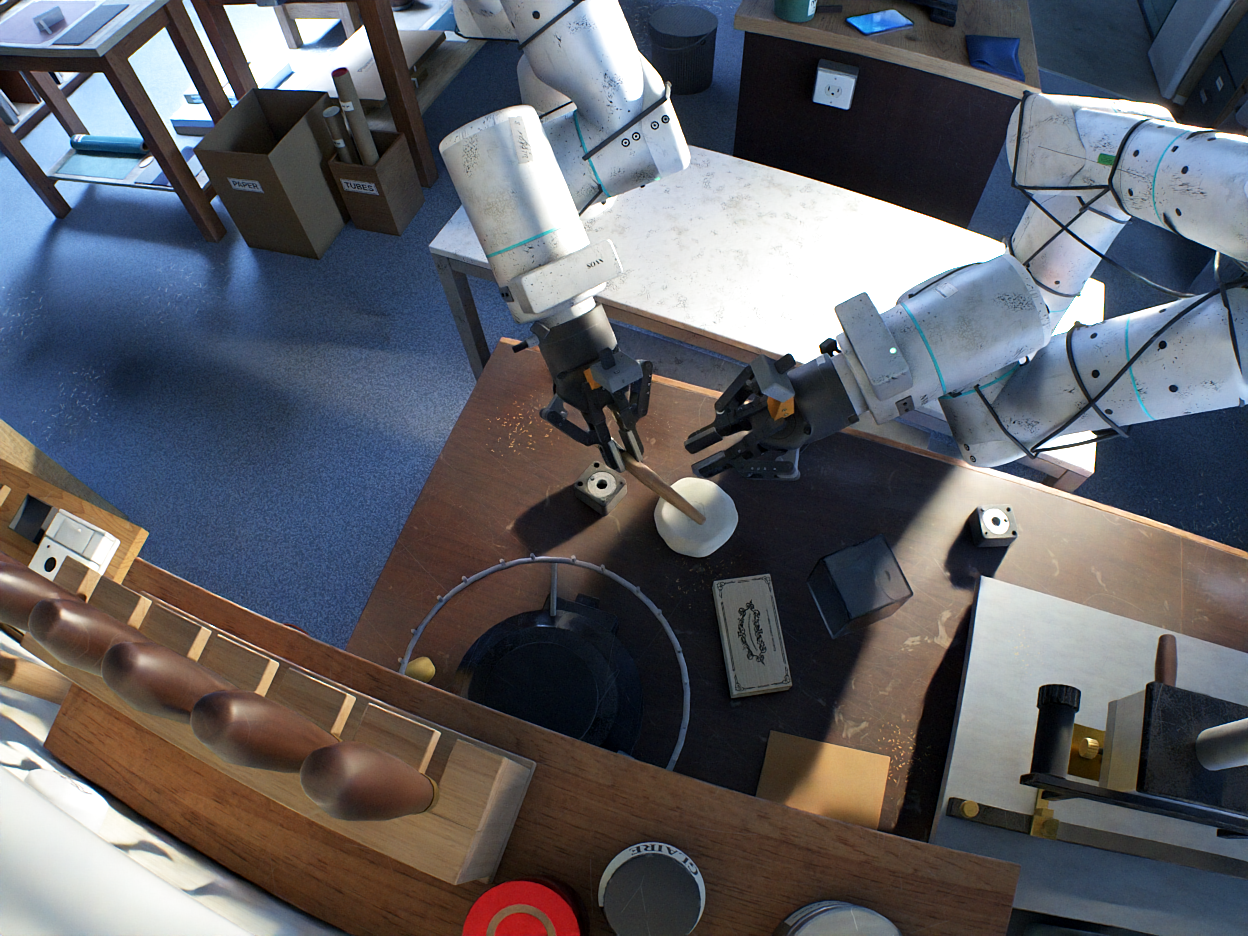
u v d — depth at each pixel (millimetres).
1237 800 451
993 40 1328
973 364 609
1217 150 473
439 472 896
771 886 343
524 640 710
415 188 2317
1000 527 807
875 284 1085
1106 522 833
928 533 837
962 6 1450
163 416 2029
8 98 2947
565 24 579
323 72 2385
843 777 711
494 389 951
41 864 88
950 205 1655
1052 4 3160
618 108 634
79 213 2558
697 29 2423
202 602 424
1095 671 651
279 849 355
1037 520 839
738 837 356
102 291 2313
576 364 683
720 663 776
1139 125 566
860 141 1595
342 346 2116
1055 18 3079
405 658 686
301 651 408
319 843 357
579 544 846
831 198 1179
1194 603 775
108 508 1783
